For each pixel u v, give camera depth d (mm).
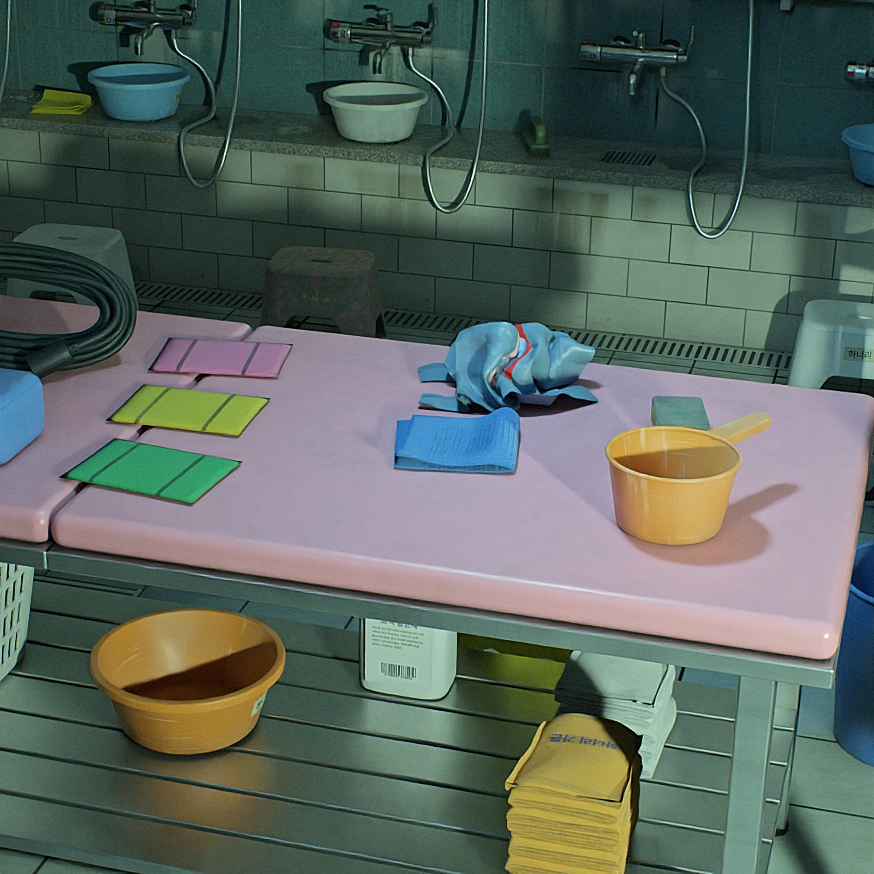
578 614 2027
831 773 2966
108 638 2653
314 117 5082
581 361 2527
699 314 4714
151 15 5032
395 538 2129
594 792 2275
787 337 4674
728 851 2108
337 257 4633
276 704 2709
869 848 2785
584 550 2109
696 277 4679
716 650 1999
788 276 4615
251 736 2630
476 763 2577
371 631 2702
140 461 2290
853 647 2935
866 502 3863
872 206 4483
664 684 2580
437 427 2385
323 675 2785
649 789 2527
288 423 2428
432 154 4750
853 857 2764
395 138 4833
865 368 4226
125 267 4784
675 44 4764
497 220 4765
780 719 2695
